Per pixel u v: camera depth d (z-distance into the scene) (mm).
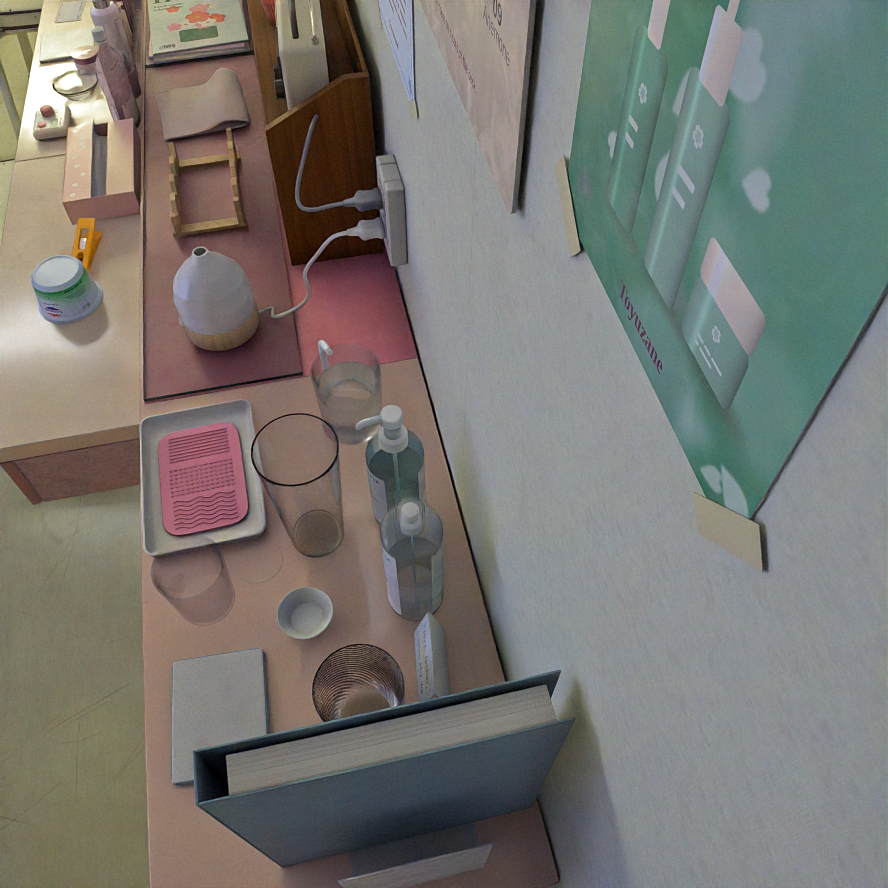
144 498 930
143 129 1369
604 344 365
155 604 870
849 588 211
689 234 261
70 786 1457
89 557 1729
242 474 959
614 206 319
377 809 597
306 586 885
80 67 1500
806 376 211
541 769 612
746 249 229
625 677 424
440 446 995
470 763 539
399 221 968
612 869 527
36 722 1523
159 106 1391
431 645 791
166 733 791
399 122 879
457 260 686
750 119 214
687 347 278
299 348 1083
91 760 1485
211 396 1035
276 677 826
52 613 1653
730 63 218
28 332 1129
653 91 267
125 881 1368
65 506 1801
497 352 595
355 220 1132
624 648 417
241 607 870
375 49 968
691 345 275
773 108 202
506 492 658
